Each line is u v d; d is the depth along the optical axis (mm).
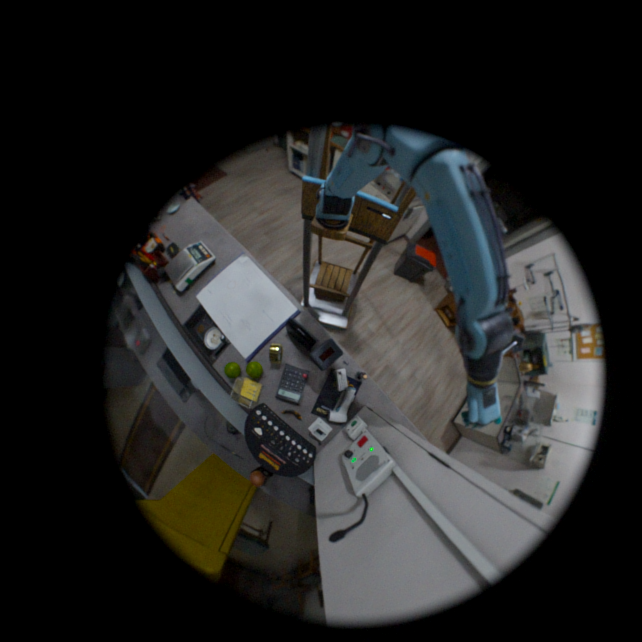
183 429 1206
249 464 592
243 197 1141
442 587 75
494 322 151
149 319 396
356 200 407
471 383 230
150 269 312
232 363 513
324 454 606
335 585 136
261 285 562
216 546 391
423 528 161
